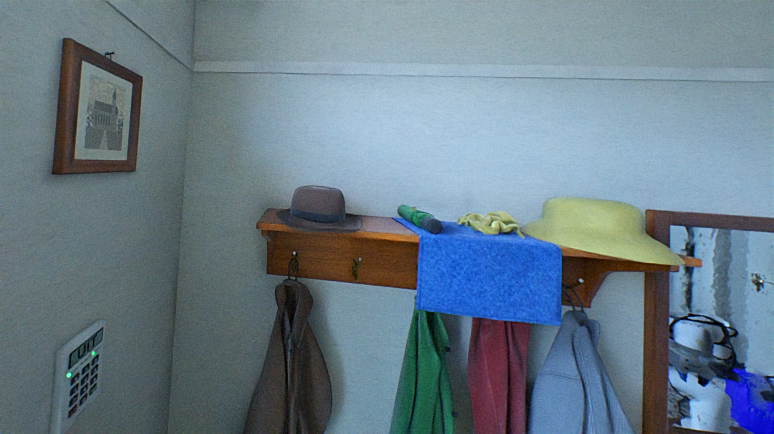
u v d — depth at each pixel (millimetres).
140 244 770
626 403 841
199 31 1047
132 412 774
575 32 896
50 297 497
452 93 933
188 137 1037
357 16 980
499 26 923
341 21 986
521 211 895
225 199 1011
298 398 834
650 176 856
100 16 580
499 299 659
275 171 993
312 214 706
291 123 993
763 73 815
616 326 852
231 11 1035
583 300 847
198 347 1003
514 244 665
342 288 951
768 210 817
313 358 871
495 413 772
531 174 895
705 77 839
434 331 818
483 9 931
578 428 724
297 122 991
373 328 935
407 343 838
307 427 874
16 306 438
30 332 463
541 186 891
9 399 434
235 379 983
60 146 487
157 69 809
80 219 555
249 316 985
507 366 781
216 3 1043
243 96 1018
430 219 698
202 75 1039
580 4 897
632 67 852
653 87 864
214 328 998
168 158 902
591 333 775
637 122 865
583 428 741
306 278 948
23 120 433
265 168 998
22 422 458
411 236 696
